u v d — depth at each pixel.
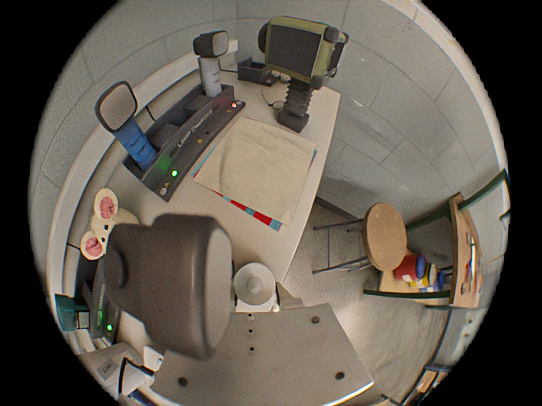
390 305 0.913
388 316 0.867
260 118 0.313
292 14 0.245
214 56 0.176
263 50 0.177
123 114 0.096
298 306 0.111
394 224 0.557
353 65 0.333
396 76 0.263
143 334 0.123
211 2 0.161
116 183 0.220
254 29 0.337
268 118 0.315
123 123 0.103
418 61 0.150
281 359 0.058
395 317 0.852
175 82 0.293
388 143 0.505
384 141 0.512
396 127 0.422
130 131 0.128
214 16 0.224
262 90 0.368
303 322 0.088
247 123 0.300
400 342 0.704
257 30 0.340
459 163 0.252
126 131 0.122
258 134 0.288
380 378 0.513
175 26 0.158
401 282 0.823
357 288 0.990
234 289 0.141
